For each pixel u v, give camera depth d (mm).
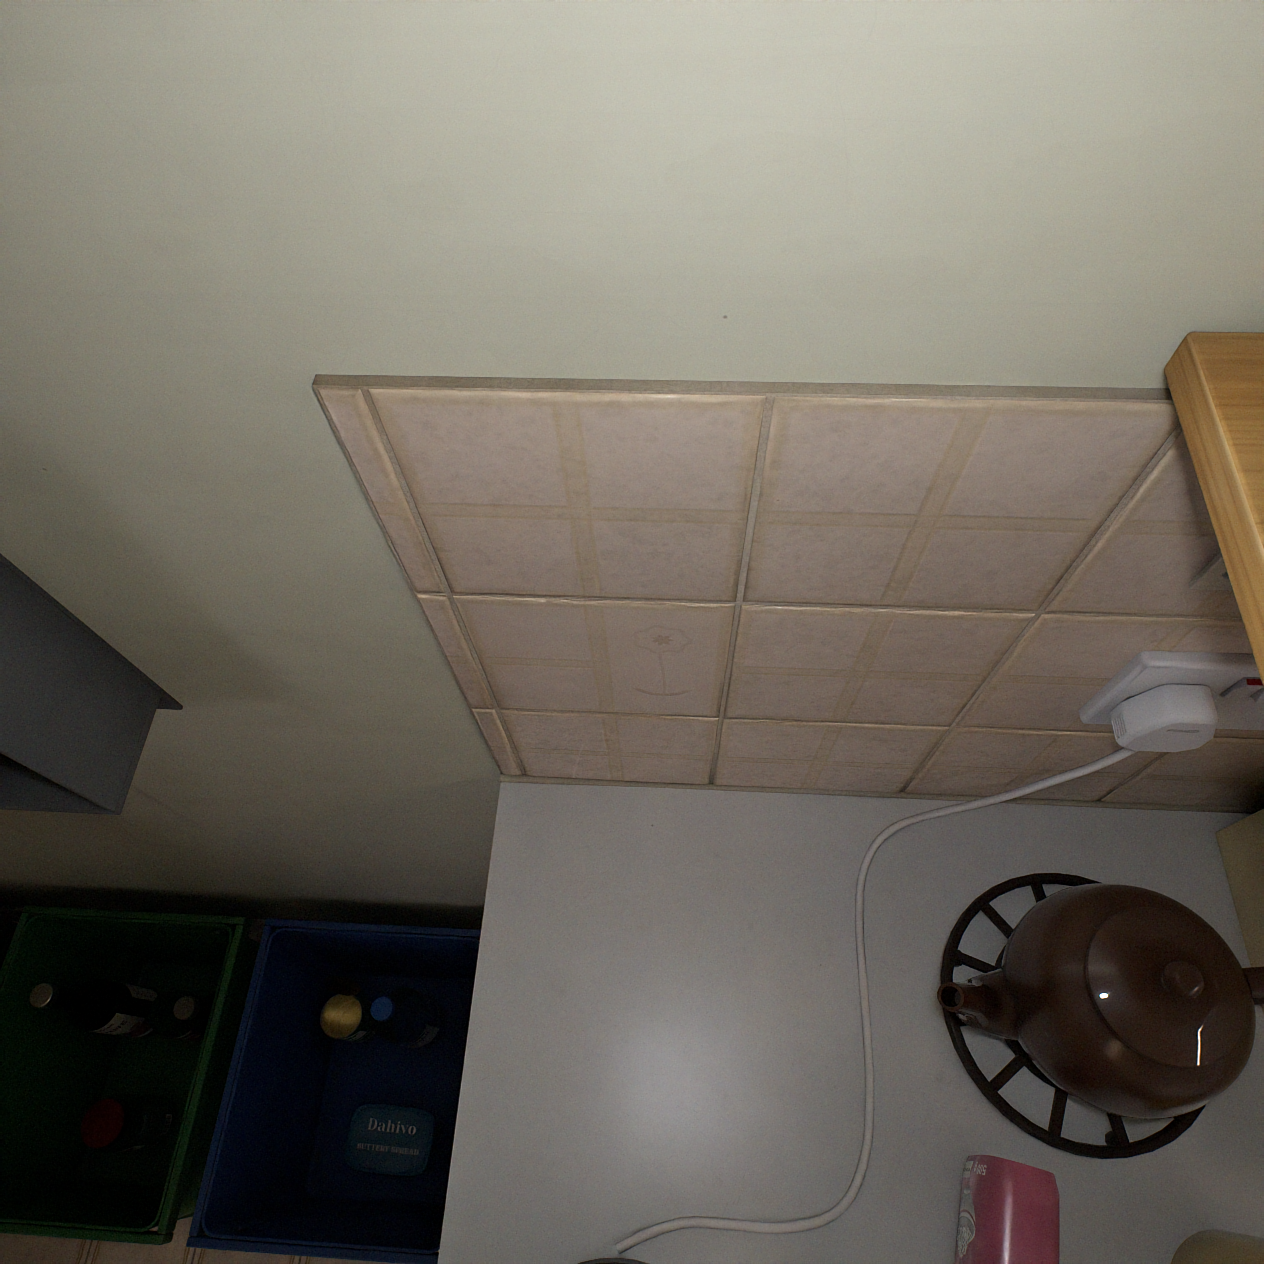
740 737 630
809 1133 607
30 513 440
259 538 448
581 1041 639
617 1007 649
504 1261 578
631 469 372
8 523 449
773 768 683
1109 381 322
